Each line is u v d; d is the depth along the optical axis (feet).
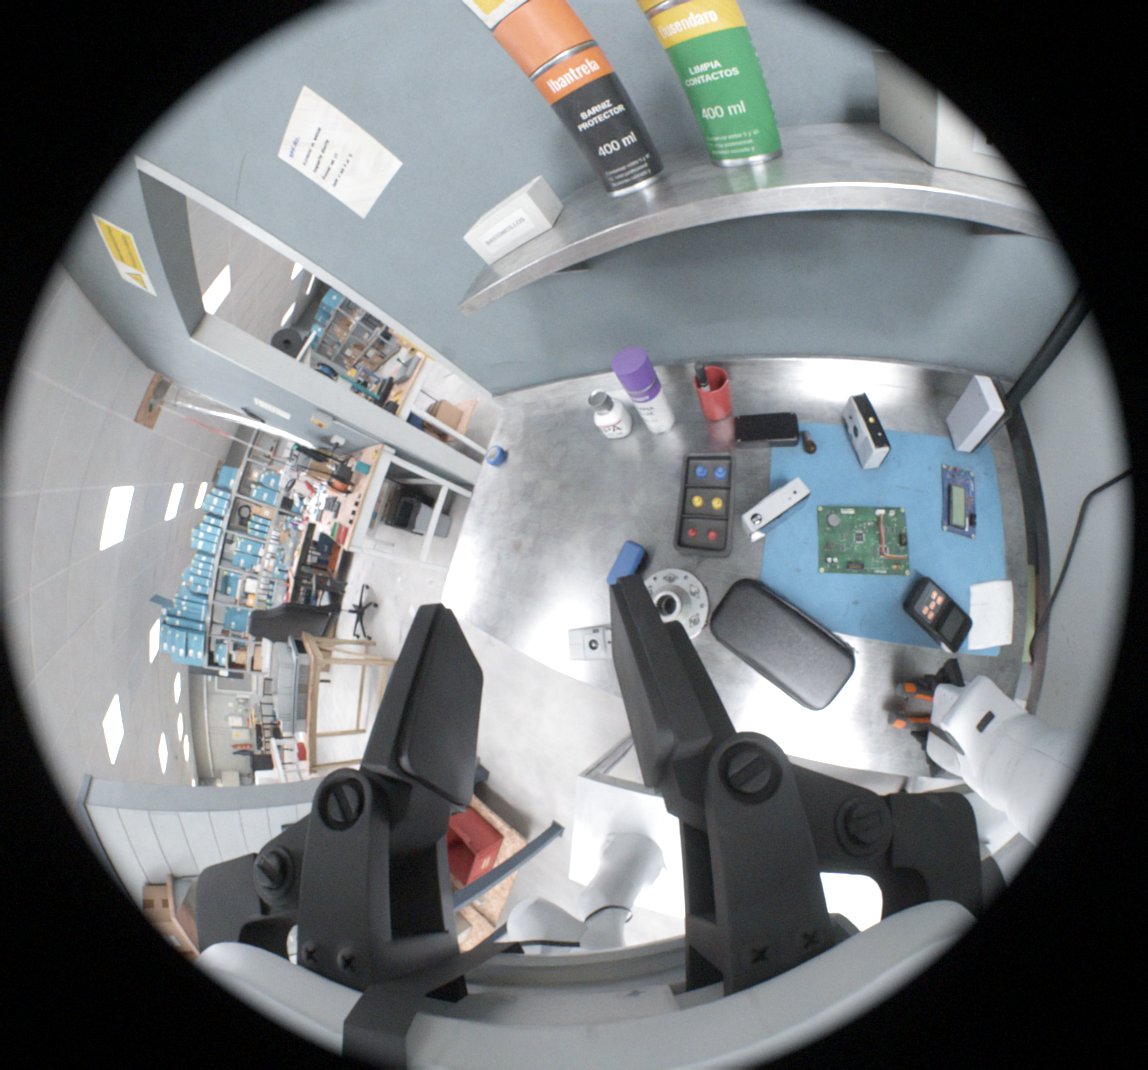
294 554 9.877
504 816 4.499
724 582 1.469
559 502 2.258
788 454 1.419
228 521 9.287
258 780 6.788
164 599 6.196
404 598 8.393
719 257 0.995
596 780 2.015
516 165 0.760
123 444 2.785
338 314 22.636
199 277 3.026
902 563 0.922
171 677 8.730
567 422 2.460
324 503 7.474
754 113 0.225
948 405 0.830
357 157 0.618
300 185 0.674
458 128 0.571
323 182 0.697
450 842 3.817
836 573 1.126
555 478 2.350
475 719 0.209
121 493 3.144
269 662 8.760
